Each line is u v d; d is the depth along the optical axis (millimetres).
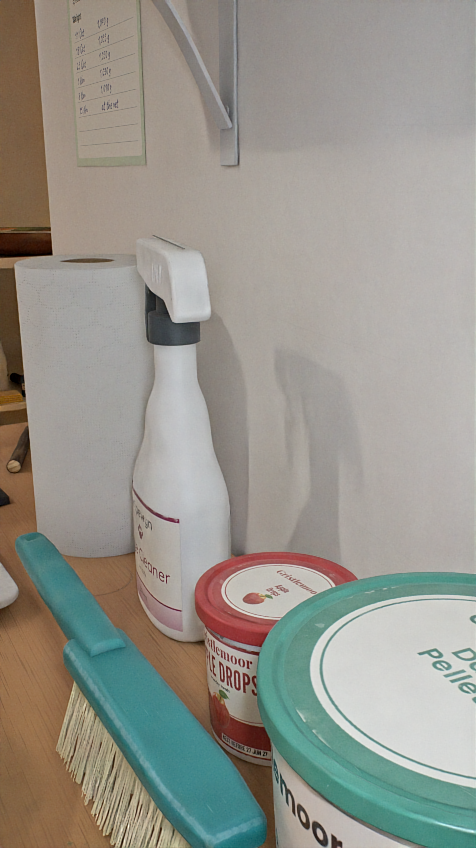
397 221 463
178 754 356
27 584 631
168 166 725
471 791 230
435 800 227
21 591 621
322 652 296
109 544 671
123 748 371
